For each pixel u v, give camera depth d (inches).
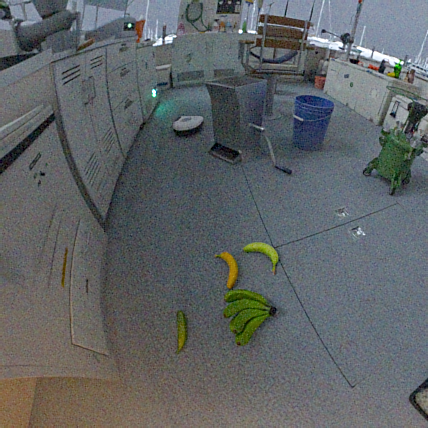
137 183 34.67
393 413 13.29
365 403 15.07
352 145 68.37
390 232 40.31
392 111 83.06
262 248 30.28
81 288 9.28
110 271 18.72
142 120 50.66
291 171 47.16
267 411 12.71
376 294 28.99
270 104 71.23
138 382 7.87
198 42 81.46
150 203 32.03
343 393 16.33
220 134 46.86
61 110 7.73
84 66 10.67
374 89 87.23
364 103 95.38
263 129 44.65
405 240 39.27
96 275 14.65
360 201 46.17
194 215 33.21
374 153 67.29
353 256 34.16
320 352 20.80
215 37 84.90
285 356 19.59
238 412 11.45
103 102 22.28
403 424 11.22
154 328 16.38
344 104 109.13
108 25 15.49
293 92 110.54
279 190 43.55
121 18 17.48
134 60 36.19
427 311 27.20
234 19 93.63
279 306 24.95
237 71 106.88
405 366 19.67
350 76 98.90
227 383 14.60
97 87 18.12
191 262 26.32
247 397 13.77
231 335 20.04
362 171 56.49
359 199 46.66
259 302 24.04
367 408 14.38
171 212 32.14
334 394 16.14
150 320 16.96
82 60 9.26
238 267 28.09
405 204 48.77
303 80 147.19
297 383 16.87
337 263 32.48
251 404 13.05
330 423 12.29
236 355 18.10
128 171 36.45
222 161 47.34
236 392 13.93
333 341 22.29
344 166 56.54
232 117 42.07
